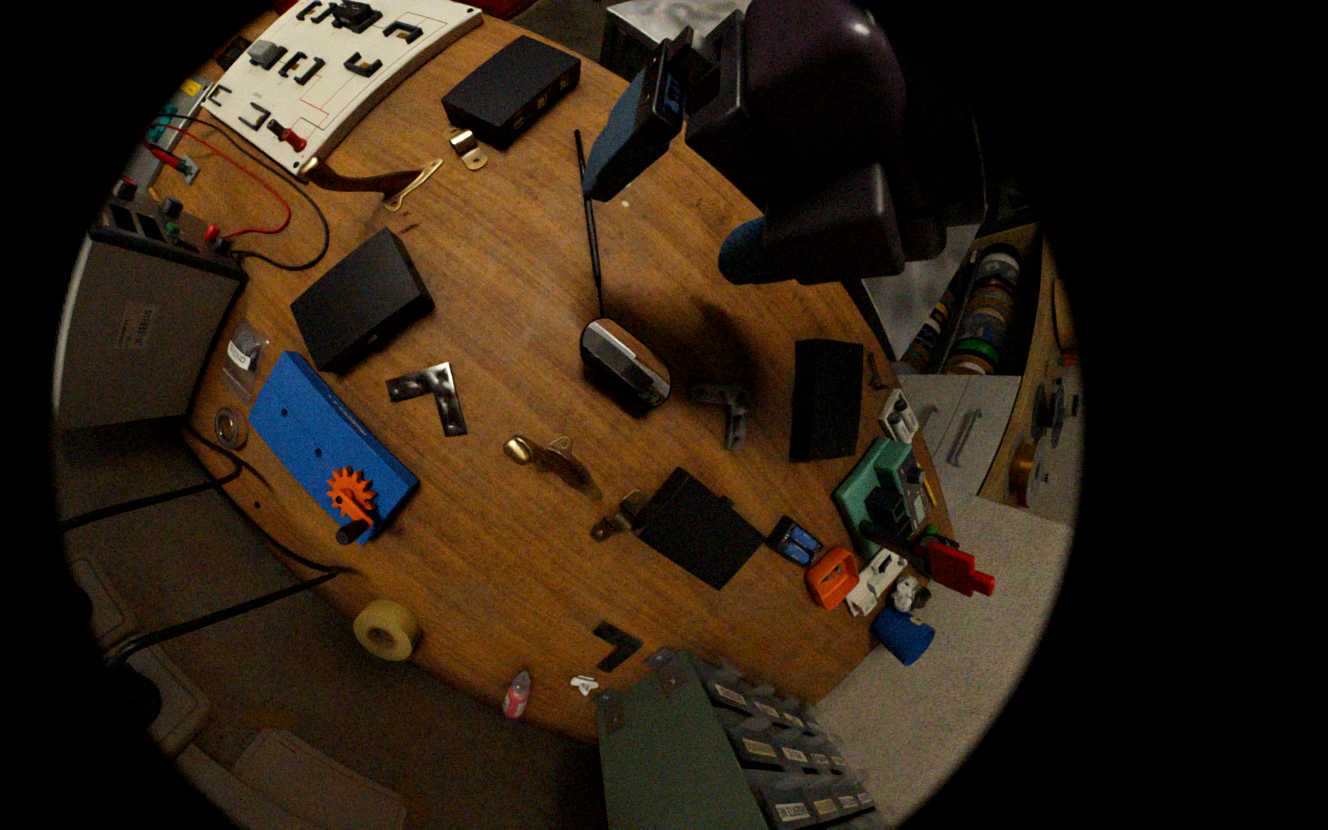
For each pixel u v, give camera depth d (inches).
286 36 4.77
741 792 4.66
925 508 8.25
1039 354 11.64
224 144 6.24
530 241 8.01
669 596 10.12
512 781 8.30
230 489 8.92
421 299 7.49
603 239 8.07
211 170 6.44
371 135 7.03
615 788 7.20
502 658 10.42
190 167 5.94
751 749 6.10
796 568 10.23
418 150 7.28
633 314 8.47
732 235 5.54
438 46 6.16
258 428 7.82
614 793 7.03
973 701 5.10
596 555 9.70
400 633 9.04
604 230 8.02
